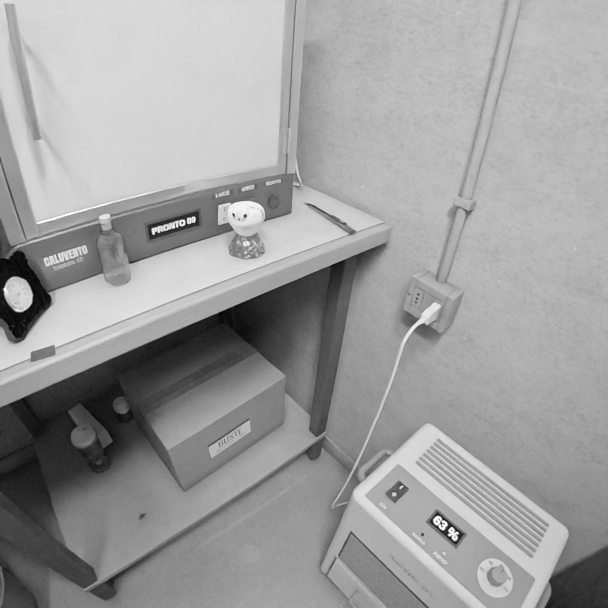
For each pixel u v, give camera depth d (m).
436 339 0.744
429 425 0.709
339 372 1.057
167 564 0.905
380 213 0.743
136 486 0.934
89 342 0.397
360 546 0.643
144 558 0.909
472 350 0.682
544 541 0.508
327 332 0.885
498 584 0.447
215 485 0.969
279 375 1.023
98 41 0.356
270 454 1.070
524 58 0.429
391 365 0.878
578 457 0.563
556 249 0.497
